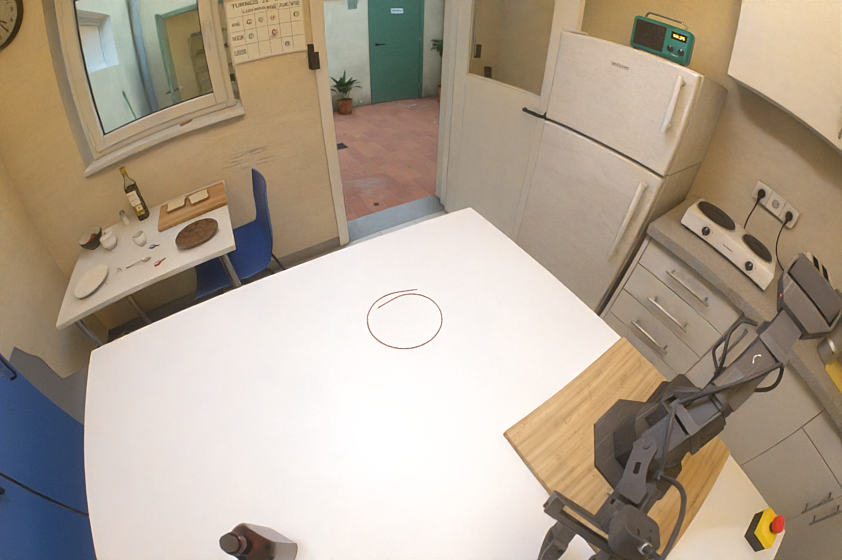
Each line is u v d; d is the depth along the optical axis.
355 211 2.570
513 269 0.856
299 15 1.170
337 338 0.688
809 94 0.375
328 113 1.601
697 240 0.901
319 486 0.468
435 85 5.378
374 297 0.775
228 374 0.608
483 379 0.624
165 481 0.428
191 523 0.386
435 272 0.841
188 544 0.357
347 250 0.899
